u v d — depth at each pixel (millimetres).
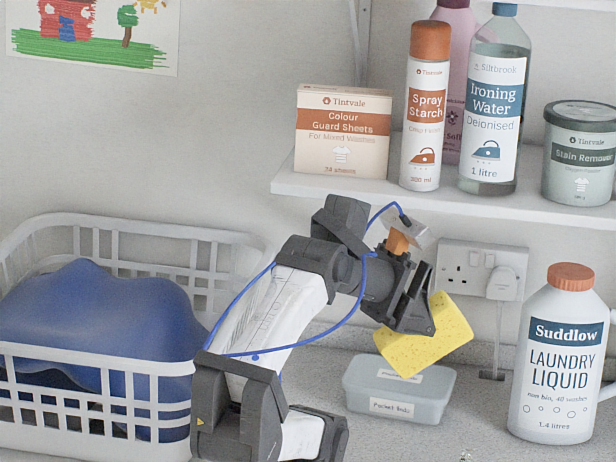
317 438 1667
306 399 2060
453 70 1870
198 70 2099
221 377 1459
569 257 2097
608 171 1770
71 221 2221
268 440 1462
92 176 2207
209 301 2207
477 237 2115
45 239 2271
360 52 2033
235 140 2133
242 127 2122
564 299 1870
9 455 1869
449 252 2102
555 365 1904
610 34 1951
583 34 1959
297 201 2152
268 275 2213
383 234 2145
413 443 1949
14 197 2252
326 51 2047
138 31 2092
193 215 2198
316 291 1550
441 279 2122
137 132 2161
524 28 1973
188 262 2234
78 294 2004
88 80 2143
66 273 2023
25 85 2168
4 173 2238
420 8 1992
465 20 1851
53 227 2259
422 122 1775
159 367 1729
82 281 2026
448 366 2183
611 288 2103
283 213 2165
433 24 1743
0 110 2194
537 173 1907
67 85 2153
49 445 1859
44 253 2282
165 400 1891
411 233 1677
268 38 2057
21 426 1850
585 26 1954
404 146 1805
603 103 1819
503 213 1773
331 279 1574
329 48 2044
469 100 1768
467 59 1869
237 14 2052
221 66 2089
